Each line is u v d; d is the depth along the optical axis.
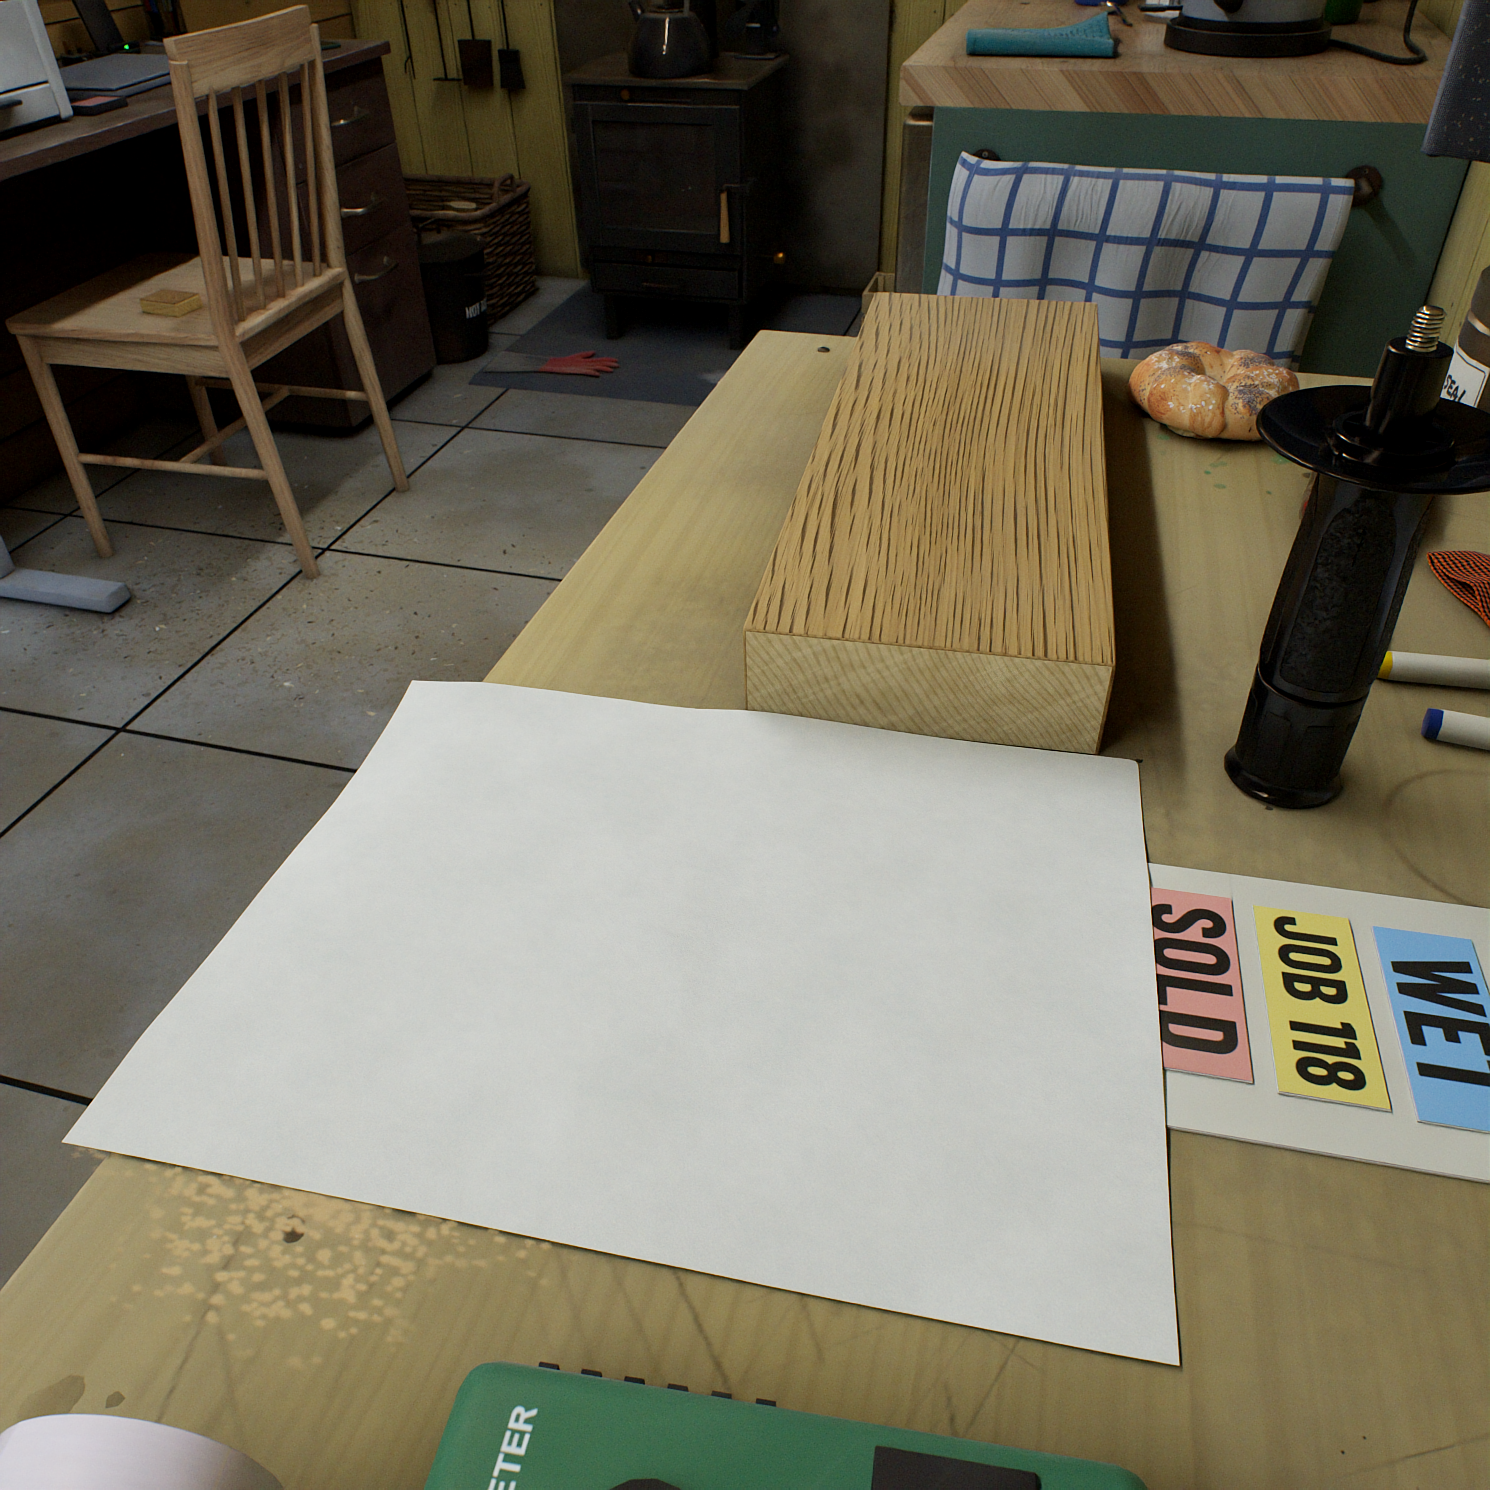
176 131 2.419
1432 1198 0.295
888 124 3.185
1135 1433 0.254
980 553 0.470
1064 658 0.412
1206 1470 0.248
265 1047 0.336
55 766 1.827
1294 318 1.310
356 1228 0.293
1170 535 0.562
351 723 1.901
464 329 3.078
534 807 0.415
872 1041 0.334
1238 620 0.503
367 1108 0.319
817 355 0.751
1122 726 0.447
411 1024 0.341
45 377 2.121
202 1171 0.307
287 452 2.710
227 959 0.364
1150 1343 0.268
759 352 0.757
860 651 0.426
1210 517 0.574
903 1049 0.332
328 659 2.046
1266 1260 0.284
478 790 0.422
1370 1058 0.325
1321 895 0.375
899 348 0.647
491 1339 0.272
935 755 0.434
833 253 3.391
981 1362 0.266
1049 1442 0.253
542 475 2.595
